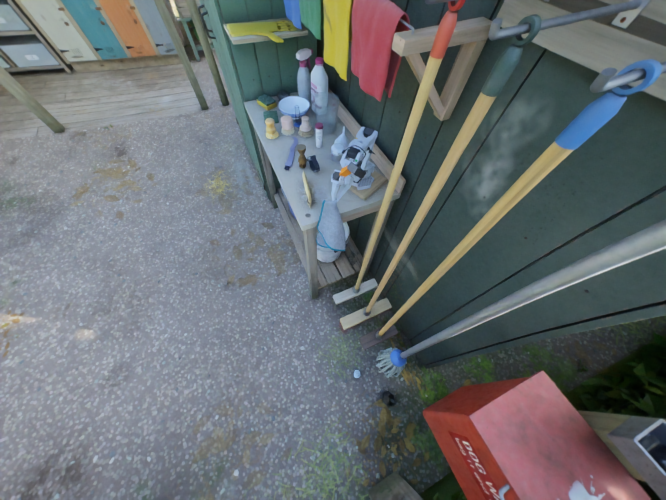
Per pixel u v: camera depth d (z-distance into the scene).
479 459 0.621
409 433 1.294
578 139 0.294
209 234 1.893
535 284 0.397
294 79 1.364
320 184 1.031
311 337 1.525
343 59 0.733
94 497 1.157
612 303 0.523
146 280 1.682
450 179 0.796
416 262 1.151
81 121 2.550
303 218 0.934
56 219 1.917
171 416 1.300
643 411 1.106
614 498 0.519
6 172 2.144
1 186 2.064
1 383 1.371
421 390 1.396
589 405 1.275
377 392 1.384
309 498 1.161
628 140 0.429
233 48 1.150
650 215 0.436
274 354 1.467
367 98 1.073
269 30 1.045
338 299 1.351
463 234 0.823
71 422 1.287
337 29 0.712
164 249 1.811
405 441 1.277
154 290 1.647
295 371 1.424
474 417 0.569
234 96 1.693
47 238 1.829
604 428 0.560
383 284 0.977
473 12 0.578
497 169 0.640
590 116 0.277
